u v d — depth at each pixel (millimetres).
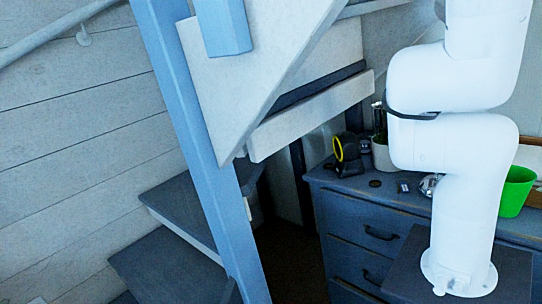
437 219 505
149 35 629
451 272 516
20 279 1185
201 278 1168
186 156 774
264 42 463
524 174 657
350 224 992
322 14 373
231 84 570
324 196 1022
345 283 1166
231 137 654
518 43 337
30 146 1129
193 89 675
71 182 1246
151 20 596
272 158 1914
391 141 465
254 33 470
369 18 1062
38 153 1150
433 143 435
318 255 1756
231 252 857
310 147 1628
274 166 1938
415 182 871
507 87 363
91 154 1280
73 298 1336
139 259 1350
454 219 472
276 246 1900
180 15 622
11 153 1094
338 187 944
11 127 1081
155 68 677
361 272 1062
